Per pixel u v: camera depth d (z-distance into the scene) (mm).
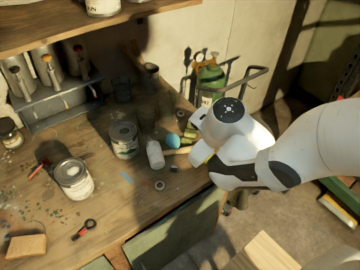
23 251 711
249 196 1904
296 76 2633
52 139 1059
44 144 1039
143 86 1282
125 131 944
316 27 2206
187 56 1467
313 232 1712
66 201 867
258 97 2395
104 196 888
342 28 2013
